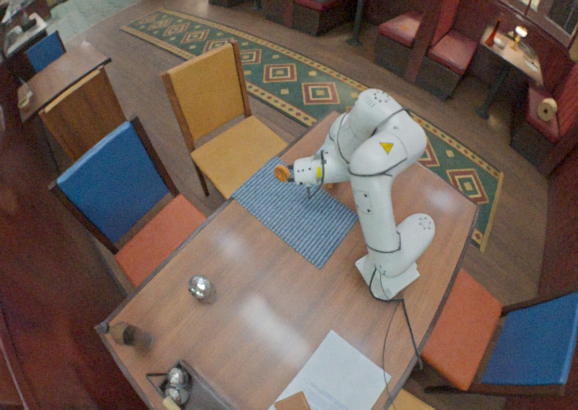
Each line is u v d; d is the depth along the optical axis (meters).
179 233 1.093
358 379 0.600
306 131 1.041
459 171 1.974
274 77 2.502
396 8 3.035
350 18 3.407
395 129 0.431
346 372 0.610
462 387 0.794
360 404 0.566
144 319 0.651
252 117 1.481
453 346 0.876
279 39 2.985
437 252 0.790
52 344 0.452
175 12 3.624
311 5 2.742
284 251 0.780
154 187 1.074
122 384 0.624
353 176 0.433
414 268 0.683
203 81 1.159
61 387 0.369
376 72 2.672
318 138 1.023
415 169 0.966
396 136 0.420
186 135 1.262
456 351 0.865
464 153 2.091
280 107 2.252
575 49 1.623
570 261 1.198
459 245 0.805
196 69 1.095
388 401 0.568
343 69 2.654
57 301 0.624
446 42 2.376
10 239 0.541
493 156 2.116
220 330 0.655
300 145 1.000
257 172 0.919
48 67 1.467
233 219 0.828
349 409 0.560
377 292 0.702
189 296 0.696
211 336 0.645
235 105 1.381
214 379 0.588
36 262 0.640
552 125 1.803
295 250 0.783
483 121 2.389
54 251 0.847
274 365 0.616
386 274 0.500
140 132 0.902
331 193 0.892
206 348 0.627
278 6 3.041
